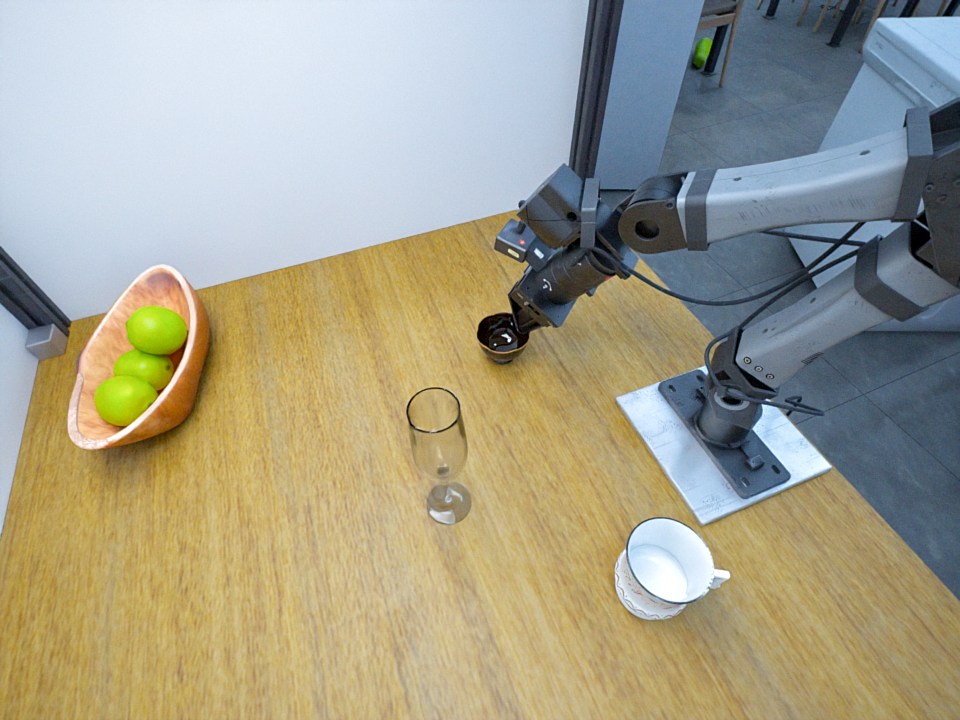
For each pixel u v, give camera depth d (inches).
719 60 142.65
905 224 17.00
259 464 27.00
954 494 60.87
